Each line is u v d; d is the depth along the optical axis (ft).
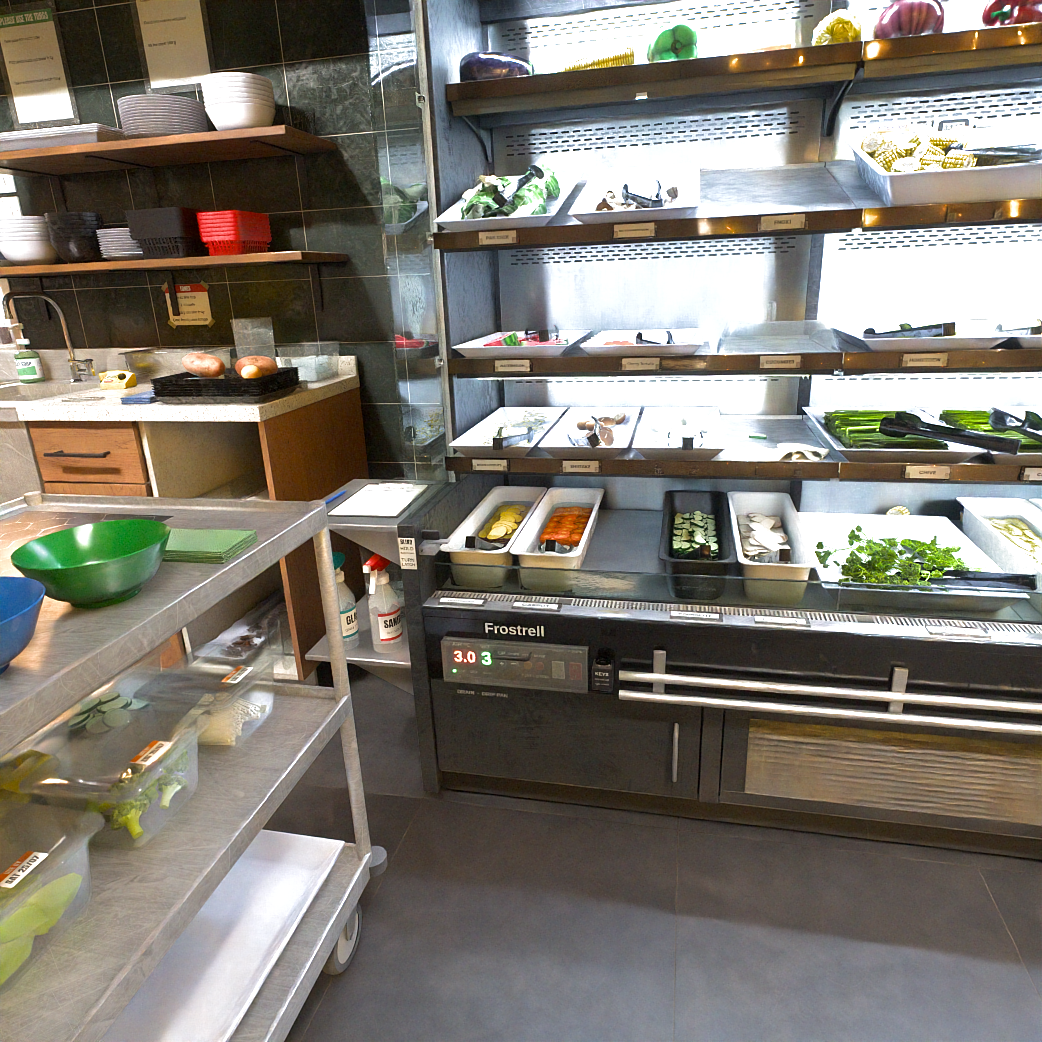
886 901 4.625
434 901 4.764
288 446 6.438
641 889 4.790
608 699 5.072
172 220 6.746
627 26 5.999
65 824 3.131
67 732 3.789
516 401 7.095
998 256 5.836
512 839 5.262
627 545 6.247
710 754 5.037
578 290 6.629
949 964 4.194
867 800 4.913
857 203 4.759
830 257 6.098
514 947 4.414
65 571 2.447
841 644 4.565
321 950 3.725
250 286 7.758
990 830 4.764
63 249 7.299
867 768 4.825
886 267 6.033
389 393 7.810
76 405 6.374
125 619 2.538
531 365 5.381
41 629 2.489
